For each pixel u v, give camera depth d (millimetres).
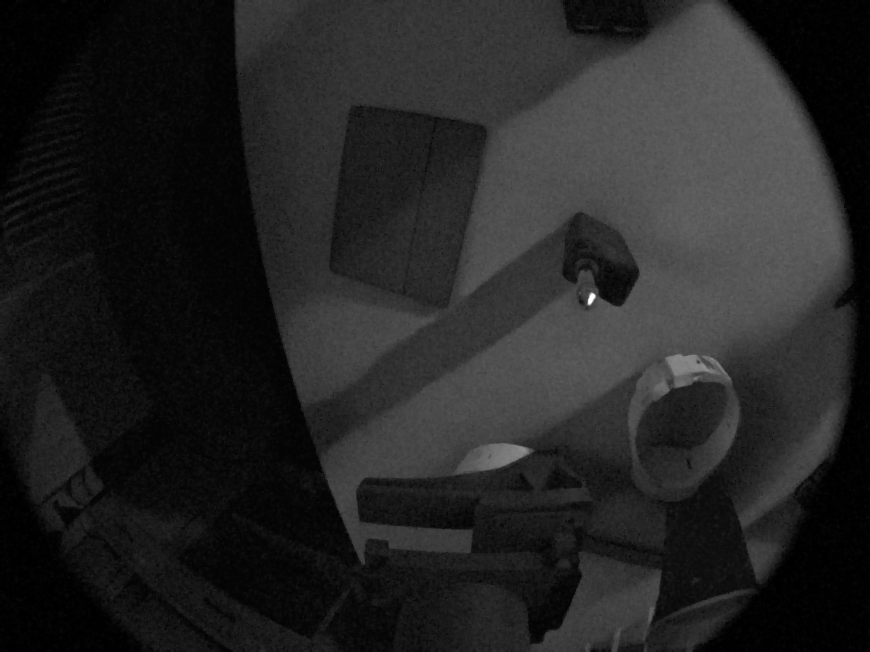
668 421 200
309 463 1570
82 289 1196
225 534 1209
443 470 277
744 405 176
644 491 179
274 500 1501
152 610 1022
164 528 1086
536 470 199
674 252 167
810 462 160
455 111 181
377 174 206
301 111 209
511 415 238
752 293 155
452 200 198
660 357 189
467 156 186
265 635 750
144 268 235
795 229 130
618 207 171
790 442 166
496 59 163
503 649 99
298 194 232
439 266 215
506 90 168
